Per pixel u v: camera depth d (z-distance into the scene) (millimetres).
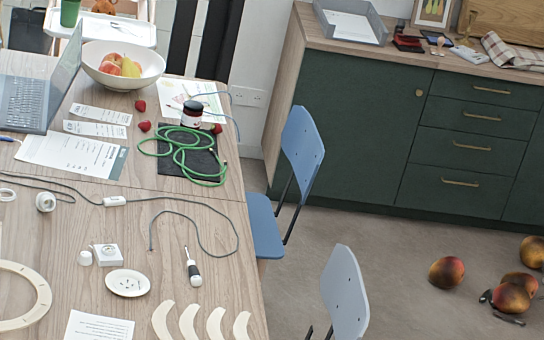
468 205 4667
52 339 2353
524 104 4448
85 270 2601
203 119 3451
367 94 4344
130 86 3406
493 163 4574
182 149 3220
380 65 4286
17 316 2395
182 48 4664
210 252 2789
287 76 4473
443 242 4634
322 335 3860
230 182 3133
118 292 2533
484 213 4697
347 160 4487
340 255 2852
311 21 4375
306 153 3450
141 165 3106
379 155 4492
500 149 4544
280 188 4518
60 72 3278
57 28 3804
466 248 4632
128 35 3888
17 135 3101
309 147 3434
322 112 4362
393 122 4421
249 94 4760
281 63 4637
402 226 4678
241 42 4646
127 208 2887
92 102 3386
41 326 2383
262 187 4709
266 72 4730
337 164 4491
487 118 4417
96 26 3896
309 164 3399
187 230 2857
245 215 2989
